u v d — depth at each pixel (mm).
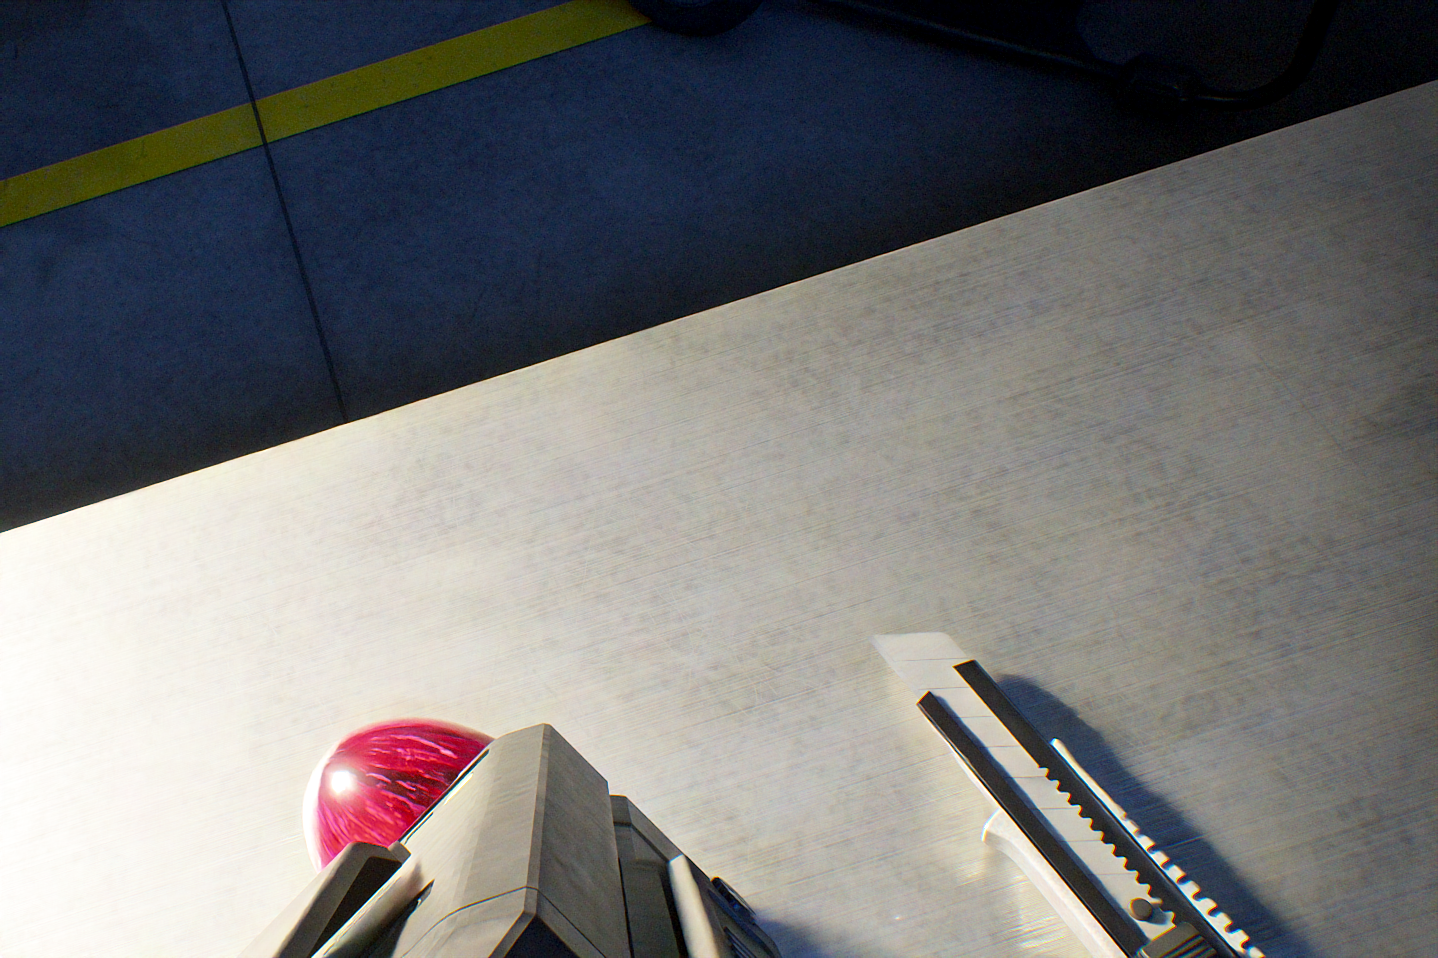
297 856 444
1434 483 447
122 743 474
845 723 438
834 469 485
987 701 422
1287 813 403
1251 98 1640
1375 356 474
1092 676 433
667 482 493
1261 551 445
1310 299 489
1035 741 413
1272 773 409
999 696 422
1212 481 460
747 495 485
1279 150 525
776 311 523
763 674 450
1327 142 523
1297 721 416
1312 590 436
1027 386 490
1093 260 512
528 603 477
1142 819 409
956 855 412
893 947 401
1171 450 468
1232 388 476
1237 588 440
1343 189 511
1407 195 505
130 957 435
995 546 460
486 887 136
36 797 469
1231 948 377
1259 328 487
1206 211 516
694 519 483
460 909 132
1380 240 497
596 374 522
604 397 516
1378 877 390
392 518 503
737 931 159
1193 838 404
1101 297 504
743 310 526
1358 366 473
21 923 447
